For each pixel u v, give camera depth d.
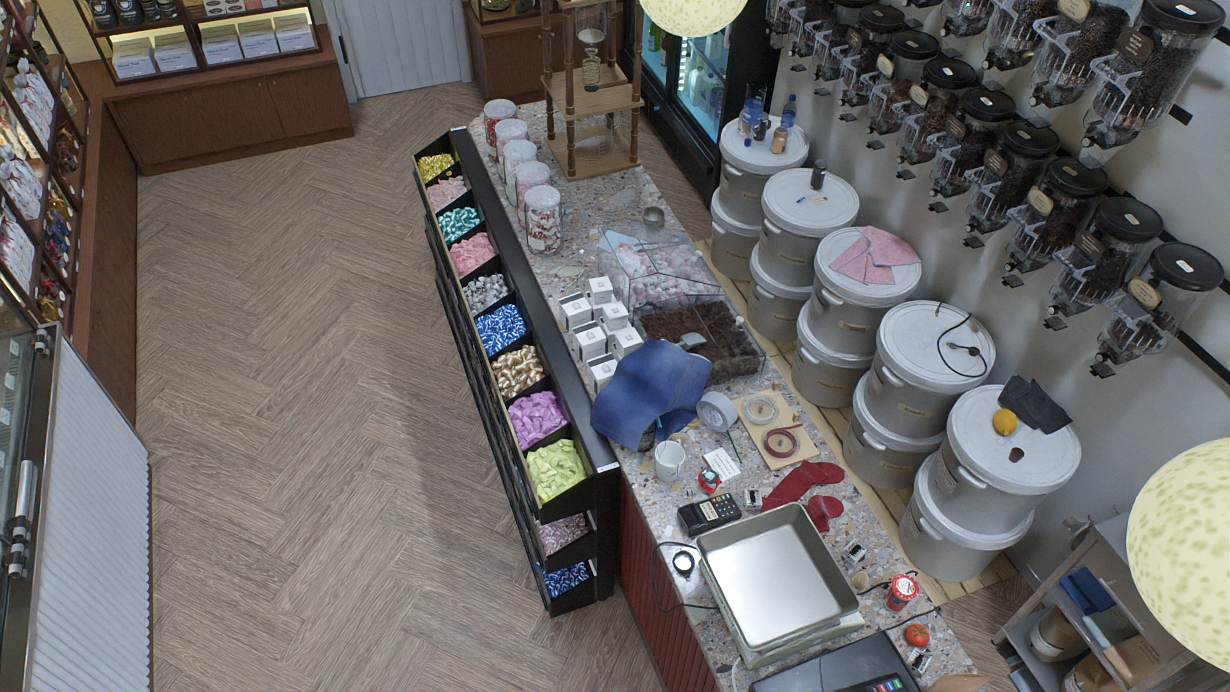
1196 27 1.822
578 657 3.031
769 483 2.440
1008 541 2.909
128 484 3.178
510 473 3.061
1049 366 2.850
